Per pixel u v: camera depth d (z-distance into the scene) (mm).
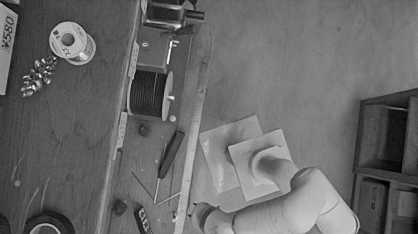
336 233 566
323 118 1742
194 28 555
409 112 1331
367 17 1785
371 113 1676
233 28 1771
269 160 877
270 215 550
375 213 1480
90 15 377
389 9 1789
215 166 1705
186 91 937
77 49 339
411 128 1320
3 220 353
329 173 1721
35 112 368
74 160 365
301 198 525
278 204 542
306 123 1739
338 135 1736
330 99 1749
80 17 377
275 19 1778
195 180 1711
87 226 360
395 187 1362
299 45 1769
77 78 372
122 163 921
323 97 1750
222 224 674
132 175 919
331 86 1755
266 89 1749
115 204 912
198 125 930
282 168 770
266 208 565
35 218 343
